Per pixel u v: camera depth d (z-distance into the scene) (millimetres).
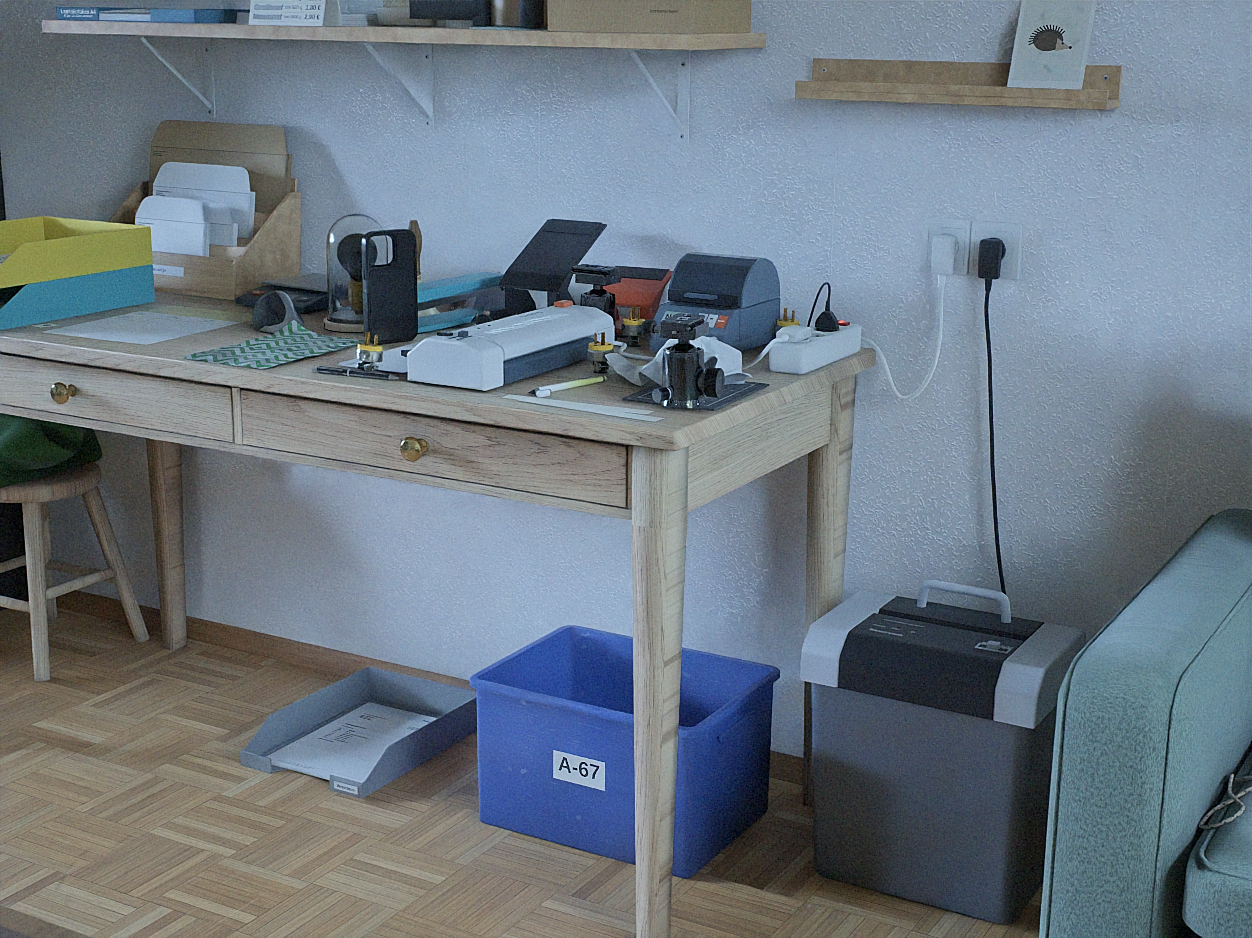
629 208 2892
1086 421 2591
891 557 2793
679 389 2271
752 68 2732
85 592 3734
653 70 2817
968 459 2694
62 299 2874
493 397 2343
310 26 2822
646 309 2747
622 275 2766
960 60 2569
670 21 2548
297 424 2521
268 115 3221
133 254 2994
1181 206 2460
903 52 2608
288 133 3207
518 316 2561
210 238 3168
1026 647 2476
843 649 2518
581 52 2874
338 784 2890
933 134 2612
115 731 3130
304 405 2507
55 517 3732
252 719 3187
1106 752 1823
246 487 3444
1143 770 1810
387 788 2914
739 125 2763
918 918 2519
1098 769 1832
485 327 2471
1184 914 1832
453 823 2793
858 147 2674
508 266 3033
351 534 3337
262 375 2483
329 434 2495
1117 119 2477
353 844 2720
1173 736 1805
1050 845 1903
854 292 2728
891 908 2546
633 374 2431
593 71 2871
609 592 3074
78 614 3720
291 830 2764
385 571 3315
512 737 2723
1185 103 2428
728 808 2705
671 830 2378
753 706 2732
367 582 3343
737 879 2624
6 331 2763
